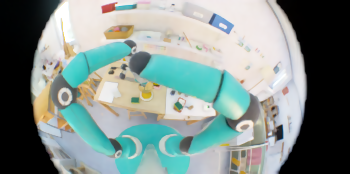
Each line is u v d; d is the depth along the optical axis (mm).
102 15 386
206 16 465
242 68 1105
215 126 190
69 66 100
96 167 670
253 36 592
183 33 802
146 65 196
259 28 455
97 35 718
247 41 690
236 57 956
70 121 101
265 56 746
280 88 1423
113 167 813
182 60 159
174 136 459
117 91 705
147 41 676
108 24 637
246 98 113
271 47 553
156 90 915
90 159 712
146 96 829
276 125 1340
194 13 463
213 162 1145
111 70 902
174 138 441
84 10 345
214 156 1222
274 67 823
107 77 867
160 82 177
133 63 190
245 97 113
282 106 1240
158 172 75
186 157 464
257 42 631
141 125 539
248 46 683
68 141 642
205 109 875
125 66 296
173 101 887
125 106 755
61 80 80
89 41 754
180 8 566
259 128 803
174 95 926
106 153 209
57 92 68
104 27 655
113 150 243
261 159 357
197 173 1005
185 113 843
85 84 737
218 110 141
